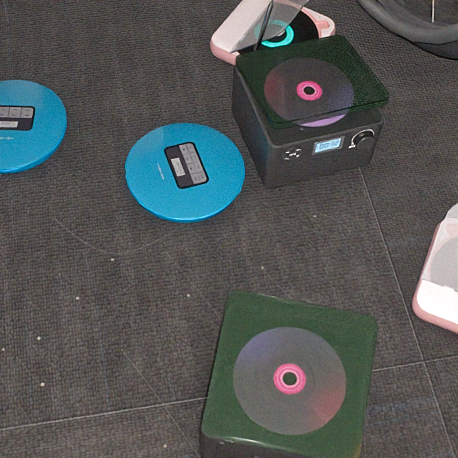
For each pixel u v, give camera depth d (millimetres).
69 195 903
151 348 809
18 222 881
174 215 873
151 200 880
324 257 876
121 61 1017
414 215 912
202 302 839
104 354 803
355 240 890
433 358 818
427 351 822
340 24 1074
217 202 883
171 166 900
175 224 890
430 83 1024
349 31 1067
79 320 821
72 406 772
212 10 1076
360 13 1087
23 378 785
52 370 791
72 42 1031
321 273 865
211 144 922
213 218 896
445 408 789
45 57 1015
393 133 976
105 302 834
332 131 861
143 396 781
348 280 862
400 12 1028
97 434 758
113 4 1073
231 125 970
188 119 971
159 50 1031
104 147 942
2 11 1056
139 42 1037
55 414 767
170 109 978
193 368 799
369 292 856
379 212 912
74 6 1067
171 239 879
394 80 1023
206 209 878
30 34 1036
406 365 812
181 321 827
